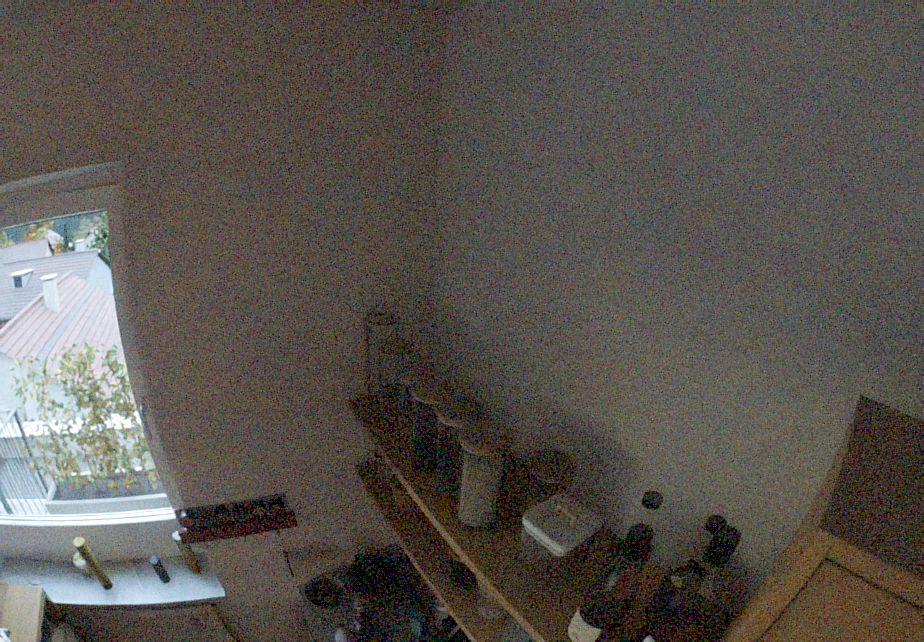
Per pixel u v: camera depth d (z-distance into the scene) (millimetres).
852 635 112
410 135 1172
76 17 495
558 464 770
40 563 827
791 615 167
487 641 726
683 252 601
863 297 342
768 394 483
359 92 1050
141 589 1027
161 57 714
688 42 501
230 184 941
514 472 988
